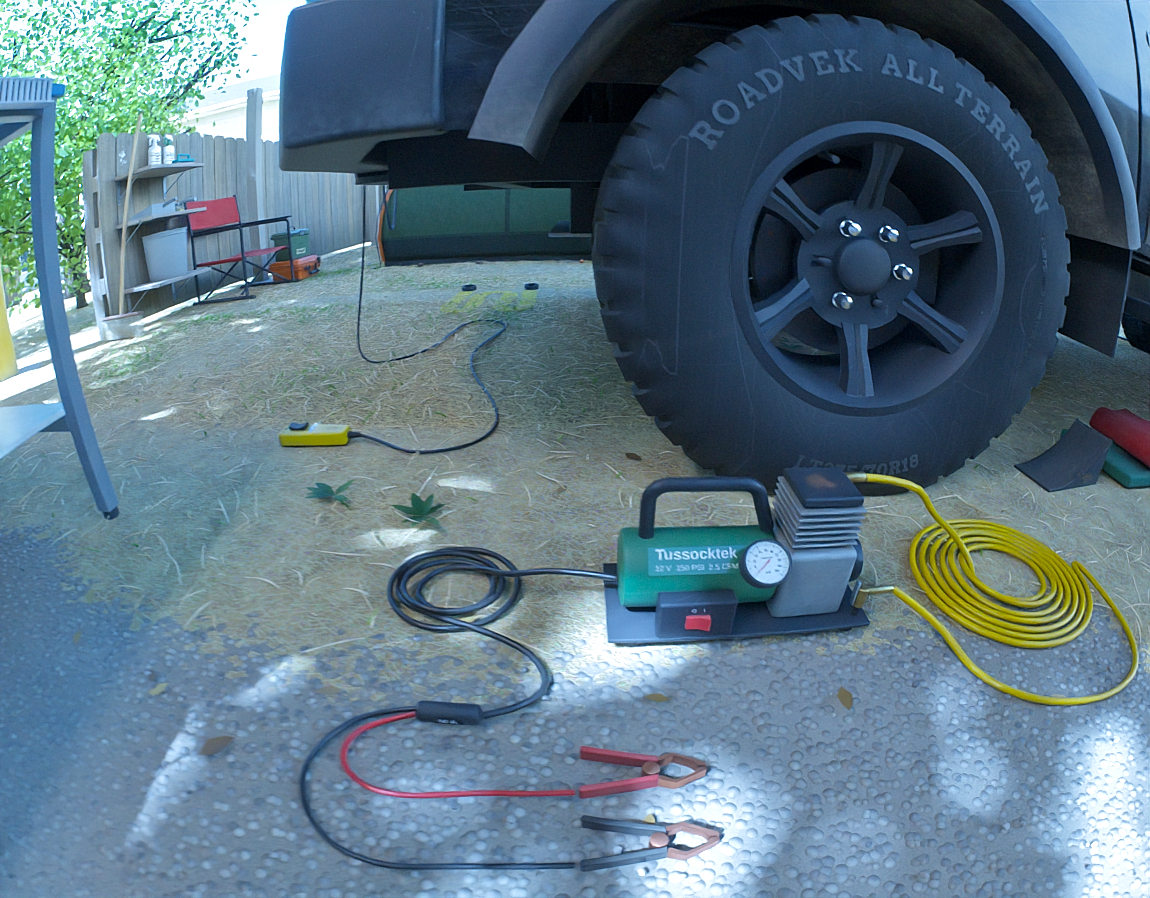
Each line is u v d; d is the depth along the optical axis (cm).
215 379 145.8
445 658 56.1
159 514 77.4
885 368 90.1
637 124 64.0
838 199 79.2
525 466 97.0
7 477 83.7
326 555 72.1
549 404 124.3
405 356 156.3
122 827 28.2
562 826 38.5
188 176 261.7
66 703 38.8
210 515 78.8
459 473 94.5
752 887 32.2
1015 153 60.8
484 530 78.9
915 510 84.4
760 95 59.8
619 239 69.6
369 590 65.8
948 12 57.5
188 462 95.1
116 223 206.3
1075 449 92.1
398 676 53.1
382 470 95.3
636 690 53.3
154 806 31.8
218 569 66.7
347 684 51.2
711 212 67.9
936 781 39.0
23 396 140.1
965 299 79.6
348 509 83.4
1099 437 88.3
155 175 223.1
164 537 71.8
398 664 54.7
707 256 70.9
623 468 96.7
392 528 79.1
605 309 77.5
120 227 206.7
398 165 108.3
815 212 80.3
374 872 32.4
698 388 78.5
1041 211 64.8
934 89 57.4
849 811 37.9
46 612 50.7
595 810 40.1
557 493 88.2
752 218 69.4
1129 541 70.0
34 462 91.7
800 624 58.4
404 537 77.0
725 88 59.6
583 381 138.9
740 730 48.1
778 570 53.9
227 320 229.4
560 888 32.9
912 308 82.0
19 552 60.7
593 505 85.5
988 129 59.5
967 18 56.1
